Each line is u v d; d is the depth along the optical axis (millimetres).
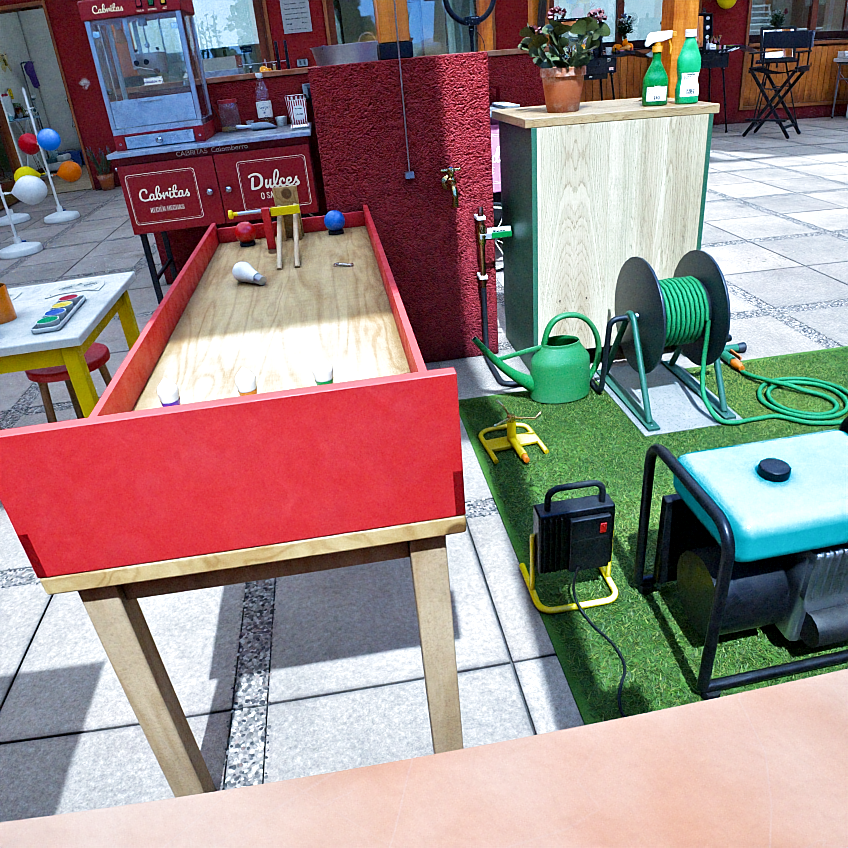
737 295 3116
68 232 5838
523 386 2322
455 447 810
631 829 108
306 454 784
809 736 119
